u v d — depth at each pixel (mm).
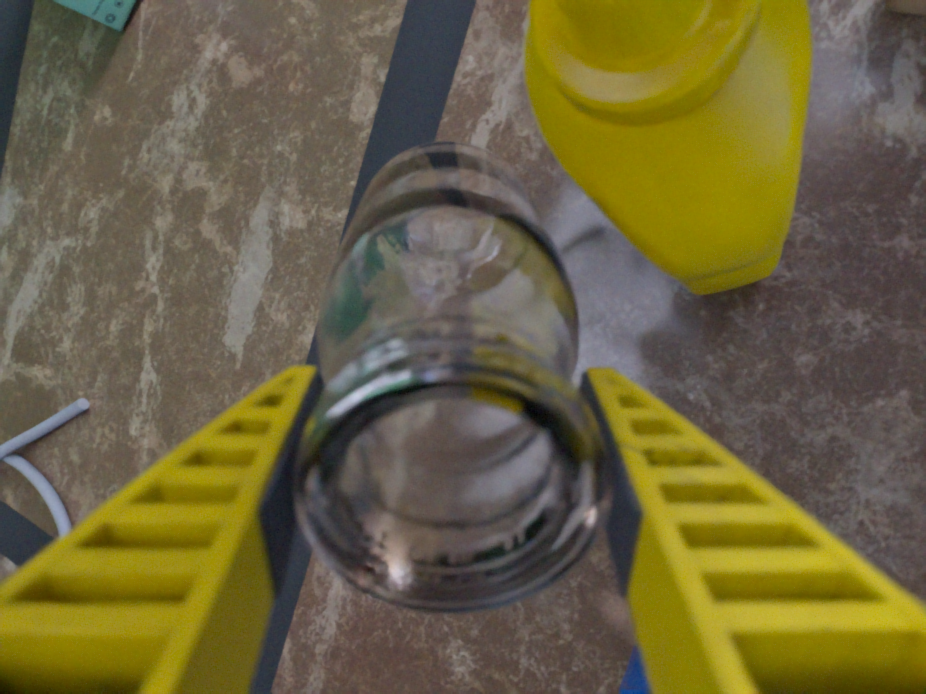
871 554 247
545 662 302
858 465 248
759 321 261
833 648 66
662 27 104
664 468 88
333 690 352
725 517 79
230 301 376
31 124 445
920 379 239
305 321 354
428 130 320
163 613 65
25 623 64
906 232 240
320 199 348
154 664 66
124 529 78
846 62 247
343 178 341
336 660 351
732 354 266
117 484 419
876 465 246
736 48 108
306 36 349
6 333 462
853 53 246
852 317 248
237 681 74
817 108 251
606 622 290
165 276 397
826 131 250
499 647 312
